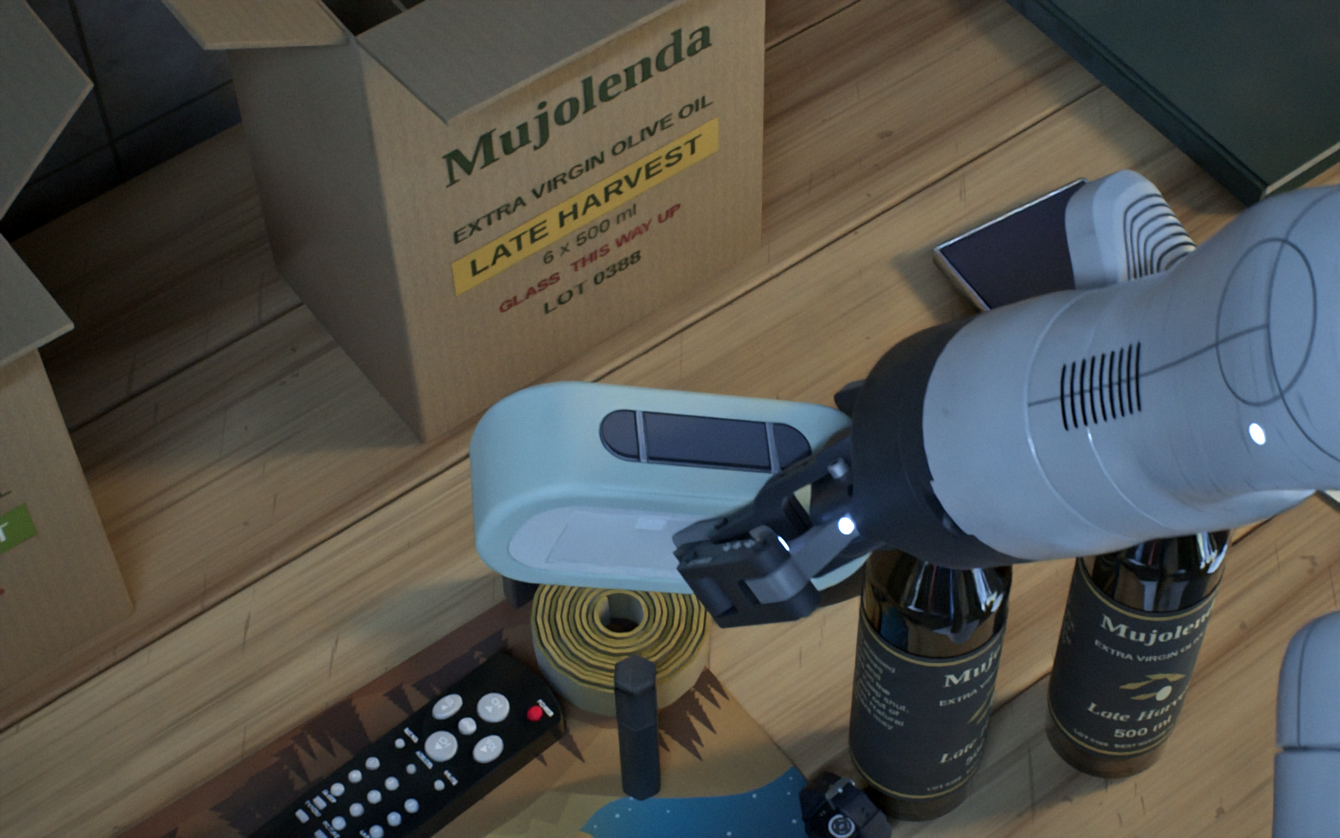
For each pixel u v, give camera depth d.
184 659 1.221
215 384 1.323
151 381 1.325
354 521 1.273
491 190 1.184
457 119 1.008
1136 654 1.076
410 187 1.143
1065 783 1.176
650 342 1.338
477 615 1.235
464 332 1.250
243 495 1.280
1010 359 0.659
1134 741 1.141
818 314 1.347
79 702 1.207
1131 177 0.711
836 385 1.318
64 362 1.333
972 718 1.091
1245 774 1.177
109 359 1.334
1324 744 0.524
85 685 1.212
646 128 1.227
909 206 1.393
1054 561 1.251
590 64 1.165
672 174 1.269
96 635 1.228
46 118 0.986
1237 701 1.201
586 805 1.168
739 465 0.820
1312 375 0.520
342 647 1.225
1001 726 1.195
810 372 1.324
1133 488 0.620
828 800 1.123
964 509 0.685
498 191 1.188
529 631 1.226
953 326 0.709
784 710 1.201
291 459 1.293
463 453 1.295
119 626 1.233
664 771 1.179
